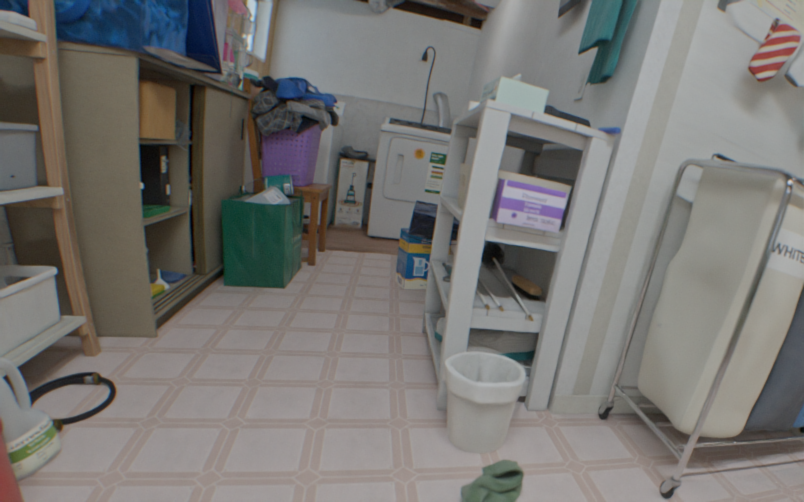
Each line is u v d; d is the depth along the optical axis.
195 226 1.350
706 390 1.085
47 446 0.561
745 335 1.012
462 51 3.234
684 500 1.144
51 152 0.620
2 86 0.556
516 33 2.038
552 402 1.366
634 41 0.949
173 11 0.775
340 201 3.209
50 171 0.637
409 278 2.117
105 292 0.938
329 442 0.952
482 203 0.970
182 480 0.690
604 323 1.291
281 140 1.745
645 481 1.179
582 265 1.193
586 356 1.327
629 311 1.306
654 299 1.321
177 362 1.016
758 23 0.951
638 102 0.971
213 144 1.301
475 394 0.983
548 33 1.548
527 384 1.347
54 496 0.522
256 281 1.656
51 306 0.725
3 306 0.568
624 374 1.427
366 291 1.965
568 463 1.162
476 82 3.051
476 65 3.169
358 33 2.785
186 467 0.721
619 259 1.198
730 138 1.124
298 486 0.800
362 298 1.866
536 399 1.343
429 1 2.763
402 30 2.922
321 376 1.194
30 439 0.520
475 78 3.124
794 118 1.165
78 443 0.641
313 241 2.082
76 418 0.679
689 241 1.090
